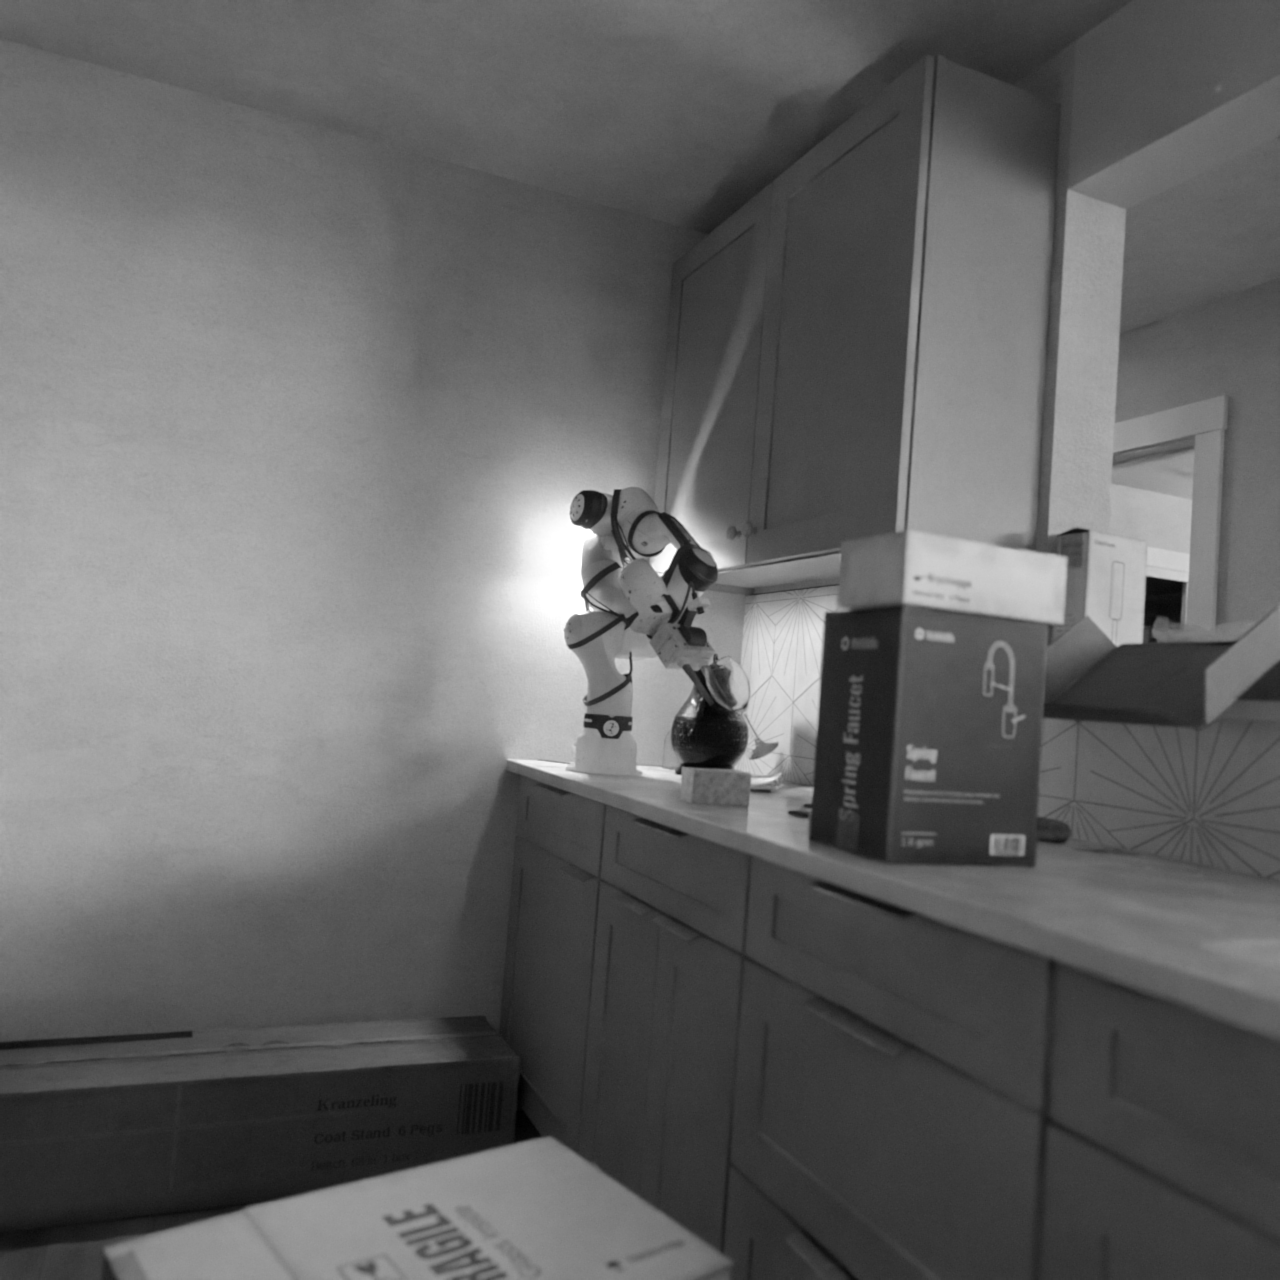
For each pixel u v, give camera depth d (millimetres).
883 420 1941
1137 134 1875
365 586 2603
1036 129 2028
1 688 2289
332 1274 1064
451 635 2687
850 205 2127
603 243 2876
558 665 2800
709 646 2234
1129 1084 947
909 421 1892
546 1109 2303
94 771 2357
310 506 2555
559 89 2341
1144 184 1981
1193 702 1461
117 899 2371
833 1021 1318
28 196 2328
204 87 2446
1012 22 2000
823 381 2159
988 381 1968
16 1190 1979
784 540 2231
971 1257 1105
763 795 2233
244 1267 1064
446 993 2664
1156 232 2790
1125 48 1920
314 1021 2535
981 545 1403
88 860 2349
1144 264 2985
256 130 2522
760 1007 1526
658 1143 1787
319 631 2557
